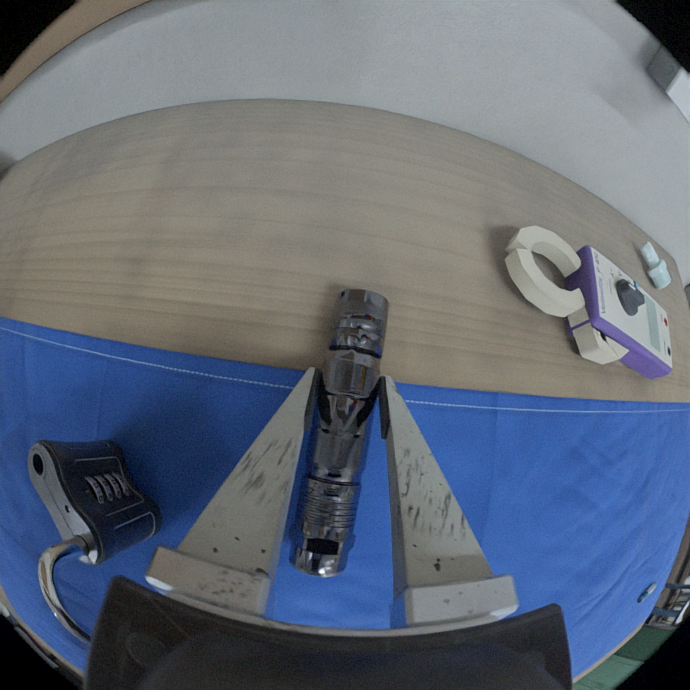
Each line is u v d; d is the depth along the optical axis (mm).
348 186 184
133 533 91
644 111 101
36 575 77
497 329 170
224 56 157
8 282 135
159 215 164
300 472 137
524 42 111
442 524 71
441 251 179
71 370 131
